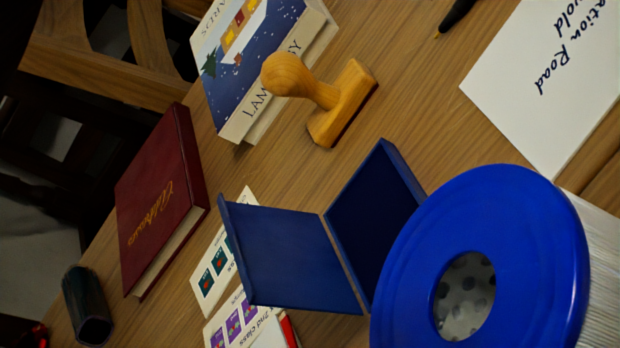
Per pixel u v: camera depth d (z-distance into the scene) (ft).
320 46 2.376
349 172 2.068
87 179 5.366
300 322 2.001
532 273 1.043
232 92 2.461
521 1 1.782
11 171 5.418
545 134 1.590
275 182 2.331
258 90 2.391
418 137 1.904
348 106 2.101
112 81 3.193
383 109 2.051
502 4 1.840
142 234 2.753
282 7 2.406
